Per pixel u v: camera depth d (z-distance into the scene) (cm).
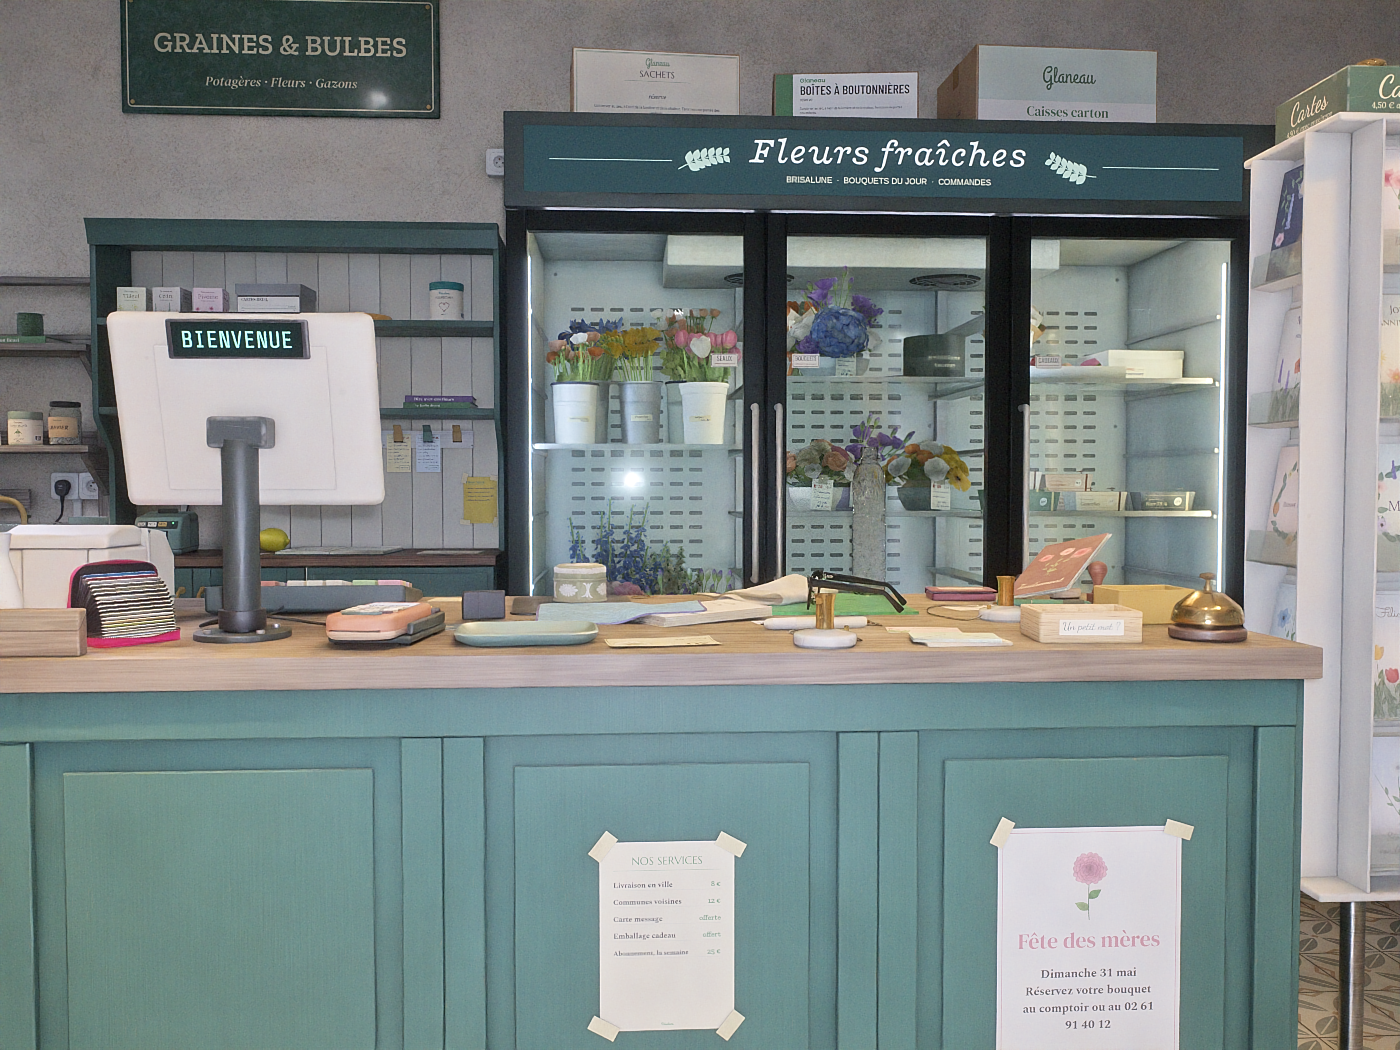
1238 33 379.7
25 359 360.7
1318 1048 225.3
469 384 366.0
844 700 126.4
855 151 294.2
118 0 358.5
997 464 299.4
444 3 364.4
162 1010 124.1
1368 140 148.7
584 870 126.2
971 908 129.0
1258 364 165.8
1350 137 152.1
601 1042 127.0
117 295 341.1
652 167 291.3
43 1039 124.0
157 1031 124.1
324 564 329.1
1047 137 296.9
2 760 121.5
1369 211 148.5
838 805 127.2
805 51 371.6
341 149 364.1
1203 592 134.7
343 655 122.6
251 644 131.1
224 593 135.7
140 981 123.8
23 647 121.2
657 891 126.6
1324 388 153.1
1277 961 130.6
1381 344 150.4
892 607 166.5
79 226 360.3
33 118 358.3
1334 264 152.5
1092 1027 130.1
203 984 124.2
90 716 121.7
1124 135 298.1
